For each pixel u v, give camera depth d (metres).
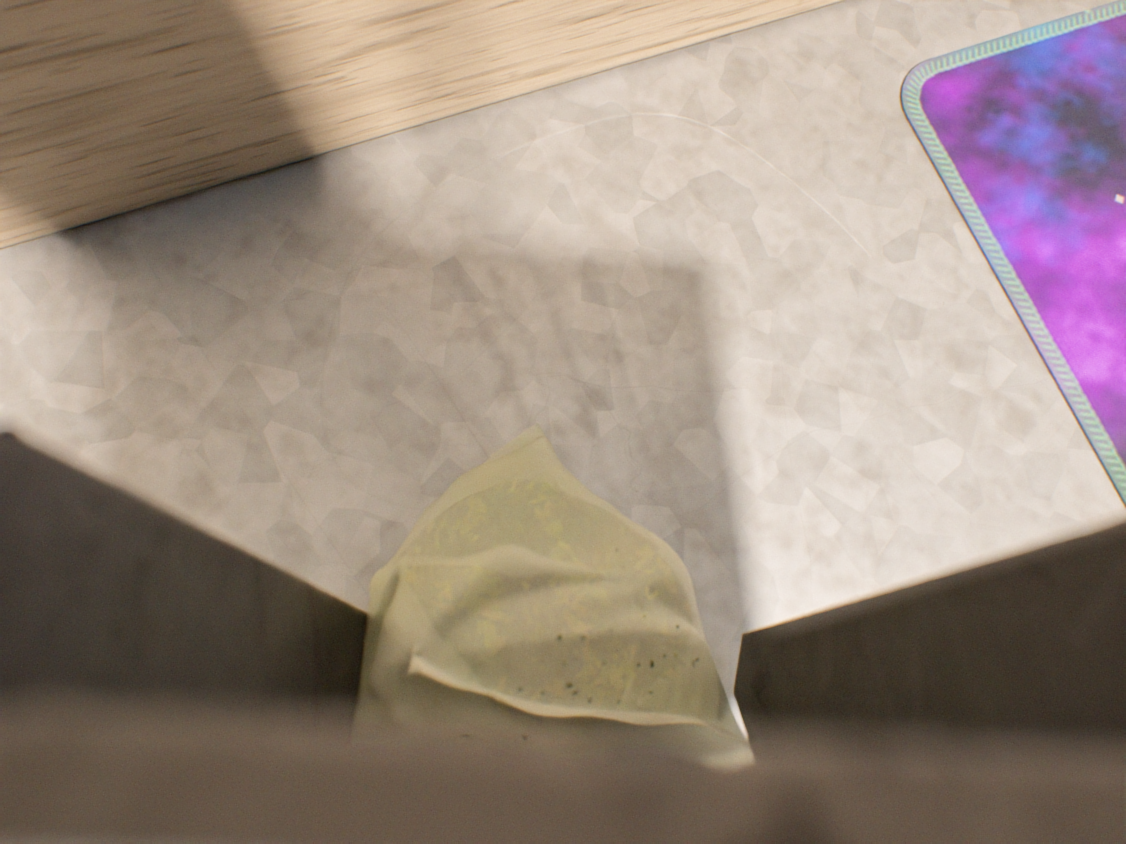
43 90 0.116
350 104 0.143
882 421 0.147
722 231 0.156
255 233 0.150
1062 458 0.147
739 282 0.153
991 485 0.145
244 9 0.116
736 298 0.152
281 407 0.141
